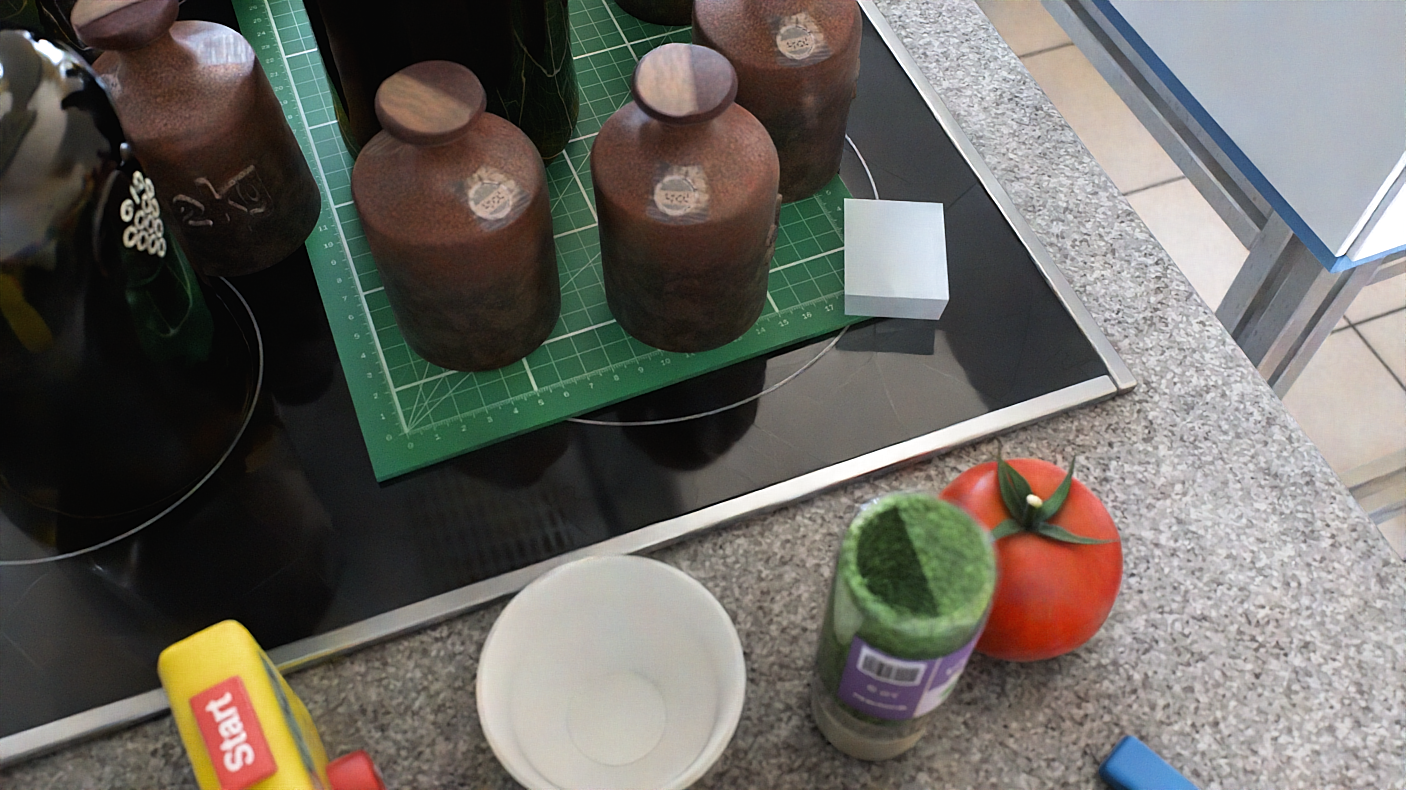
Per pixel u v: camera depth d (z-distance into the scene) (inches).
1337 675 16.17
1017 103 22.16
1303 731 15.74
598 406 18.03
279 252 19.28
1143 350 19.10
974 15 23.51
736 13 18.10
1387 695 16.02
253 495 17.25
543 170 16.73
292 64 21.99
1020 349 18.84
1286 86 25.46
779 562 16.98
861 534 12.54
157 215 14.47
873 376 18.52
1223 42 26.82
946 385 18.44
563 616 15.46
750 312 18.39
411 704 15.79
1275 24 25.22
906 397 18.31
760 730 15.66
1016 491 15.34
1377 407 59.39
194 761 12.52
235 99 17.21
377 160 16.42
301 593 16.42
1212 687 16.05
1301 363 30.89
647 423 17.98
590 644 15.71
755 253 17.25
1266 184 27.26
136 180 13.94
